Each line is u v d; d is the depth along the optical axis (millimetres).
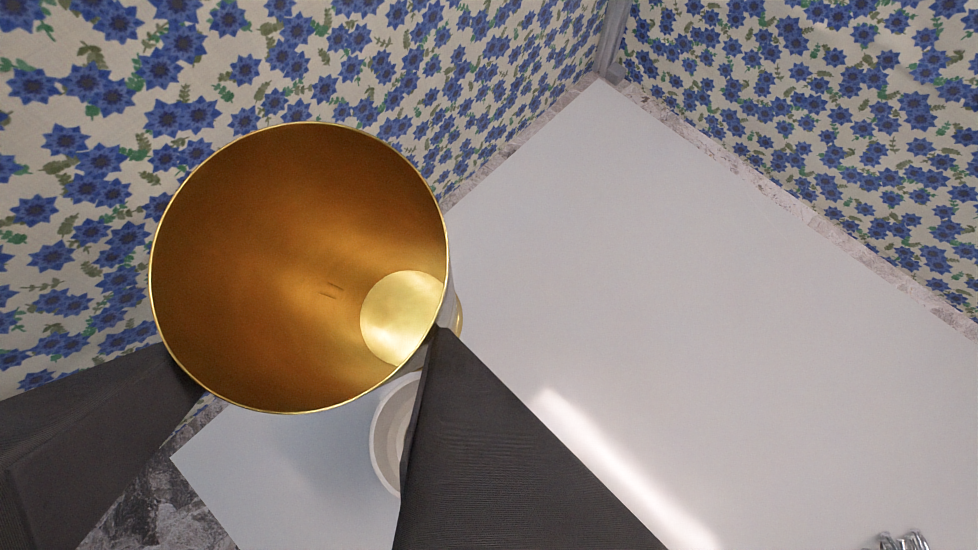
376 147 132
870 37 425
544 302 540
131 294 331
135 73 242
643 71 627
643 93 650
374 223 199
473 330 527
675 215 581
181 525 458
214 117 289
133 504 464
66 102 228
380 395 501
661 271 555
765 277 554
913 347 527
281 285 183
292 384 149
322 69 325
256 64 287
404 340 262
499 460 81
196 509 463
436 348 128
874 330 533
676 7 534
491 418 94
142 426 110
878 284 553
